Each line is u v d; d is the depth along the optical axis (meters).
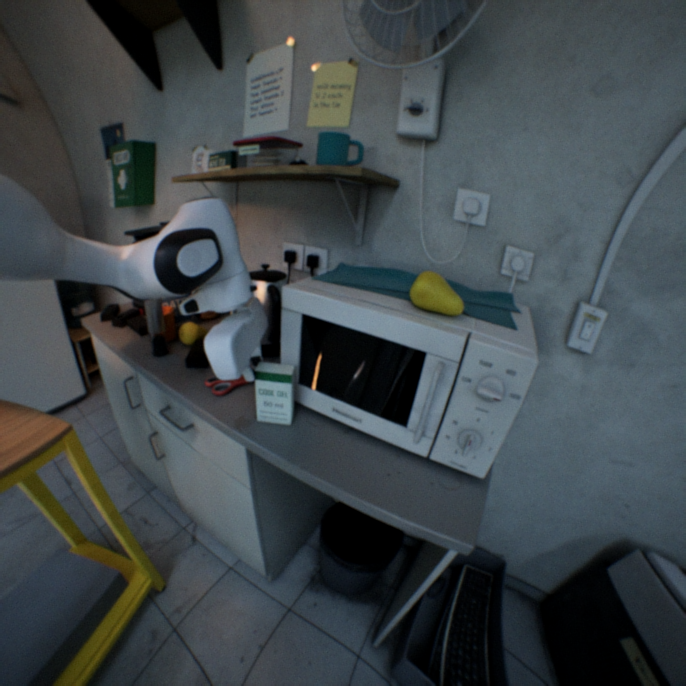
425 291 0.484
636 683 0.645
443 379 0.478
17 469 0.439
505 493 0.909
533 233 0.631
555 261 0.625
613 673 0.686
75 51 1.231
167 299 0.904
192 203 0.398
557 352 0.694
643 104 0.460
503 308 0.588
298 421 0.634
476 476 0.506
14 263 0.213
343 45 0.656
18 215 0.206
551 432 0.765
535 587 0.967
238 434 0.581
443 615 0.874
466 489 0.497
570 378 0.693
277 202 0.965
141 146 1.119
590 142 0.499
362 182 0.762
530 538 0.910
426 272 0.495
